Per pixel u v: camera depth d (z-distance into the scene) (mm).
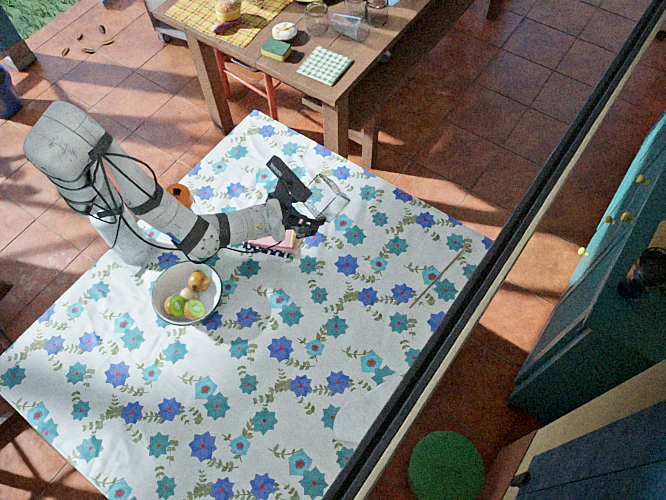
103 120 2810
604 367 1392
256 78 2920
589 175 2527
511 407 2017
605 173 2529
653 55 2905
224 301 1386
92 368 1310
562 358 1490
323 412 1239
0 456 1994
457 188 2516
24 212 2539
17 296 2322
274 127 1670
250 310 1371
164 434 1227
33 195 2586
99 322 1369
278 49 1887
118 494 1167
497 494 1563
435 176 2555
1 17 2778
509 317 2194
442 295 1372
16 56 2955
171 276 1375
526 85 2825
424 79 2871
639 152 2357
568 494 744
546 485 860
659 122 2304
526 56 2932
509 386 2056
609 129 2660
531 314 2197
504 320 2188
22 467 1972
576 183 2510
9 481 1949
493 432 1976
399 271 1410
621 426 690
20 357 1330
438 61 2935
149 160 2665
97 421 1247
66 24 3208
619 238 1540
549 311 2200
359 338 1324
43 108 2870
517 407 2017
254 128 1671
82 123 783
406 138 2675
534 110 2738
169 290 1381
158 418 1245
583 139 547
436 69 2905
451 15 2443
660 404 612
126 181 887
